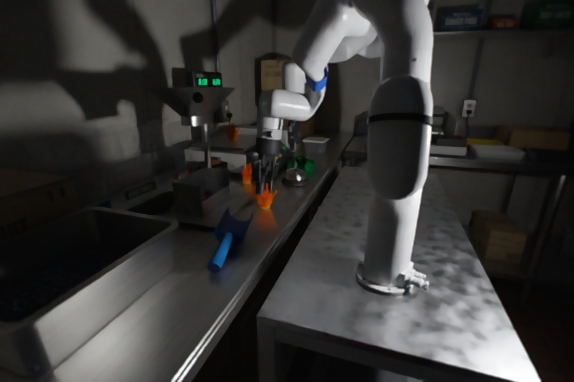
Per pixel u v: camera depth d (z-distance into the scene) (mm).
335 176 2594
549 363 1466
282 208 953
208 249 714
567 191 2106
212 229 812
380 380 1103
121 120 1108
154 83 1243
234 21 1796
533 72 1958
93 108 998
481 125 2141
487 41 1981
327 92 2396
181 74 1396
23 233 571
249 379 1113
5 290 528
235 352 1112
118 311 507
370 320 551
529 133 1786
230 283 594
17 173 695
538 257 1676
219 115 1687
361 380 1103
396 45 494
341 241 827
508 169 1560
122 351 442
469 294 622
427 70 506
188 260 669
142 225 651
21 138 809
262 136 865
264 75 1999
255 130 1563
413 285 615
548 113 2001
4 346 381
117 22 1048
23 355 380
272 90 774
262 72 1997
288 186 1157
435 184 1309
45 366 400
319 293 621
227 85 1800
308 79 742
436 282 659
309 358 1480
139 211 849
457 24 1819
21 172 703
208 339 481
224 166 1132
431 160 1662
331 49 650
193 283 593
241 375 1128
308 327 534
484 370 457
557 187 1550
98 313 468
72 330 428
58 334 409
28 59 805
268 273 1366
